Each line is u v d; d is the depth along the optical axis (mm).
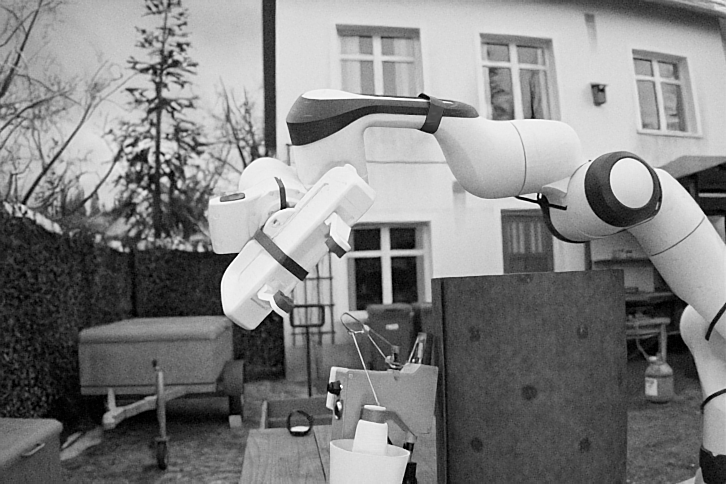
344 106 650
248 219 611
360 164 693
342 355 6455
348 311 6688
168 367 3708
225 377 4290
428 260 6872
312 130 649
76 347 4361
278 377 6582
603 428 708
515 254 7080
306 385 6011
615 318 736
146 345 3692
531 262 7123
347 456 609
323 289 6475
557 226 806
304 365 6373
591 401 702
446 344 804
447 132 692
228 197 606
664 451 3016
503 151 703
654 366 4079
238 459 3412
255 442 1302
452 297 788
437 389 828
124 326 3812
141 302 6201
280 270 545
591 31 7368
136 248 6201
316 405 2875
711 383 764
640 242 779
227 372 4328
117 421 2813
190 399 5332
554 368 700
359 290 6729
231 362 4467
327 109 643
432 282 845
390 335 6055
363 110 661
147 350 3691
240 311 541
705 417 766
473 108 703
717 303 707
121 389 3640
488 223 6884
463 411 763
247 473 1075
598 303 717
